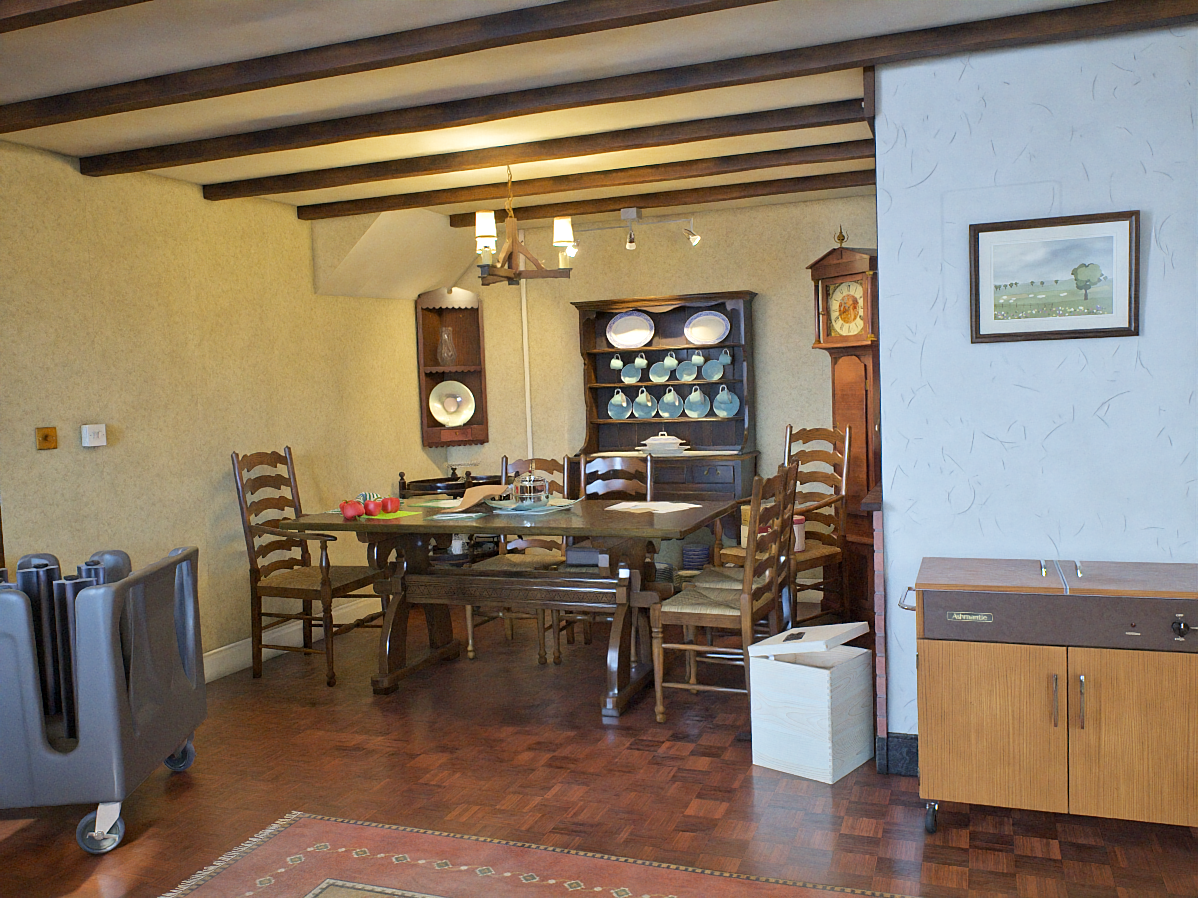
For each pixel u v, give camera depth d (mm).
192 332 4546
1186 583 2621
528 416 6303
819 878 2593
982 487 3103
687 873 2634
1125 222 2889
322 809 3141
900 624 3220
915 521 3179
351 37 2771
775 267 5710
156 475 4350
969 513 3122
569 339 6185
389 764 3500
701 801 3094
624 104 3537
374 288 5739
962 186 3060
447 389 6498
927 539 3172
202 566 4588
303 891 2615
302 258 5246
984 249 3028
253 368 4904
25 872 2792
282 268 5103
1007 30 2798
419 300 6194
